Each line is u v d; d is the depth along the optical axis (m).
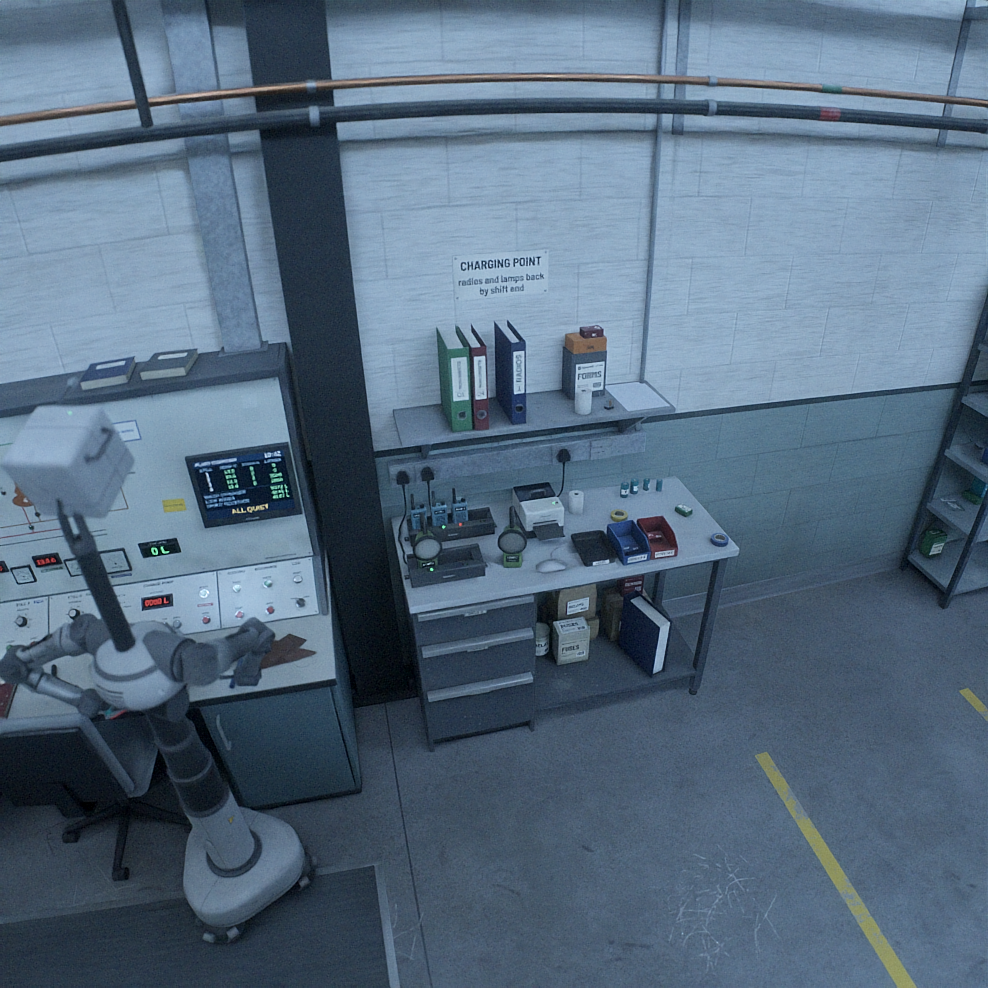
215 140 1.853
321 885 2.316
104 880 2.294
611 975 2.040
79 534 1.443
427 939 2.156
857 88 2.048
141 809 2.444
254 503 2.302
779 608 3.511
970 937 2.039
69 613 2.280
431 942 2.148
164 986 1.990
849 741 2.777
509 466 2.724
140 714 2.061
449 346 2.248
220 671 1.624
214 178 1.908
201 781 1.857
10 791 1.963
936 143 2.440
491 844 2.460
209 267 2.041
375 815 2.567
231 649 1.669
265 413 2.168
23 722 1.823
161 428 2.105
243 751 2.298
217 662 1.610
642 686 2.918
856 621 3.401
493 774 2.724
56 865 2.331
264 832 2.219
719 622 3.440
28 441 1.298
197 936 2.138
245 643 1.743
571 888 2.304
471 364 2.243
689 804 2.573
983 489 3.409
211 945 2.113
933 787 2.550
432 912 2.238
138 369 2.125
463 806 2.600
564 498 2.868
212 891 2.031
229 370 2.076
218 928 2.053
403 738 2.883
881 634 3.312
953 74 2.293
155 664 1.578
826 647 3.257
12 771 1.903
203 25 1.685
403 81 1.768
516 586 2.400
